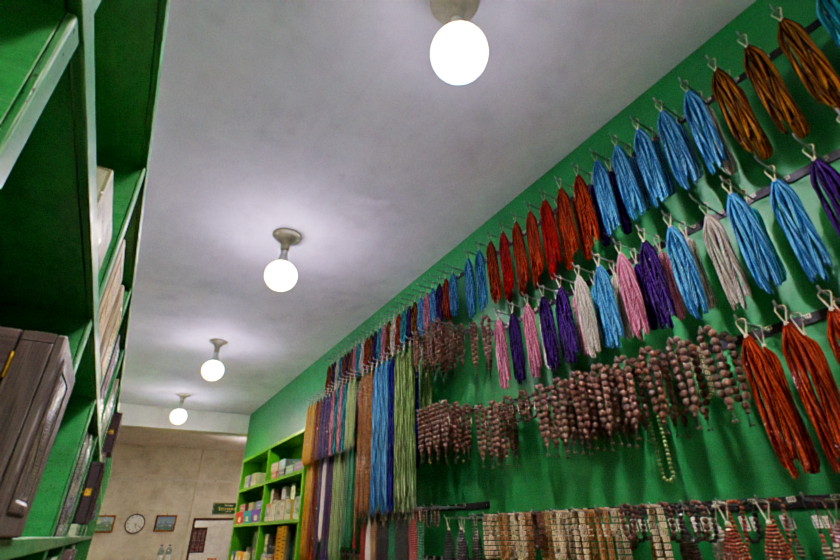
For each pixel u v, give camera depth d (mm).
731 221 1028
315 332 3237
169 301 2763
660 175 1215
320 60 1367
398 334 2402
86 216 386
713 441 1070
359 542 2269
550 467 1458
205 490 7372
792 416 856
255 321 3048
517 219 1907
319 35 1298
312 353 3618
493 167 1788
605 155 1570
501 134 1638
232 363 3794
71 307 541
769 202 1087
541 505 1453
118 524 6646
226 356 3641
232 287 2620
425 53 1354
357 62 1375
